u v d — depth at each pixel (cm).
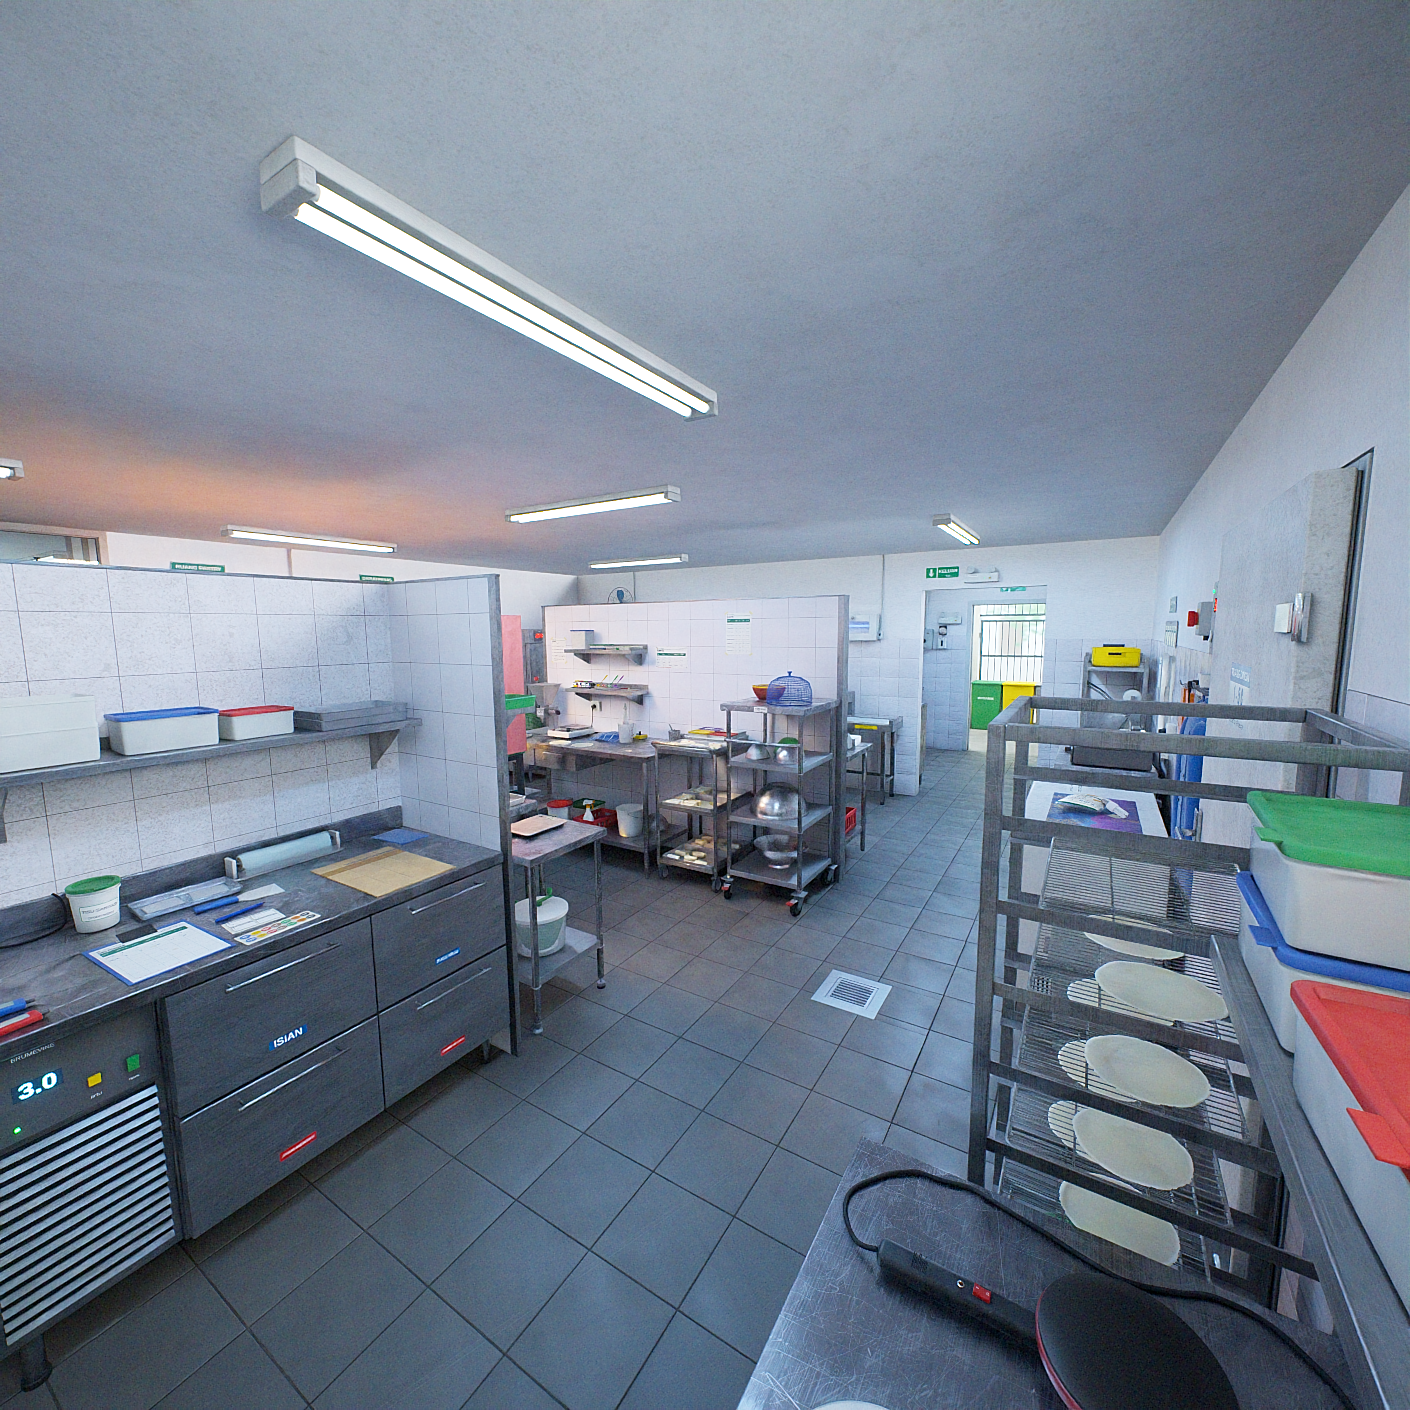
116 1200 154.8
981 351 167.8
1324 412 139.1
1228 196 107.8
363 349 163.3
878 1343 77.4
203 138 93.1
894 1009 286.5
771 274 130.3
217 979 165.8
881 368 178.2
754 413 214.7
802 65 81.9
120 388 187.9
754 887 422.5
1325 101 88.3
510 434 235.4
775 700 403.0
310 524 428.8
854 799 635.9
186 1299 164.5
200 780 216.9
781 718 438.3
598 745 466.4
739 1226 183.2
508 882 247.8
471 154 96.7
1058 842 127.6
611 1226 183.6
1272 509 141.5
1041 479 315.6
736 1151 209.5
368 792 268.0
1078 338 160.7
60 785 187.4
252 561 530.0
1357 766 75.2
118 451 252.9
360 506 368.5
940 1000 293.1
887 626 644.8
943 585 612.0
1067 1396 68.3
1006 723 97.0
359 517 404.1
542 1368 148.4
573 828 297.8
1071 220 113.8
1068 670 563.4
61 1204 145.5
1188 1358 70.7
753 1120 222.6
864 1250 88.9
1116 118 91.0
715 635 459.4
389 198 104.7
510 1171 202.5
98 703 193.6
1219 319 151.3
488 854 241.7
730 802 400.1
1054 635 566.7
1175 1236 102.8
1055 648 567.0
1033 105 88.5
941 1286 81.2
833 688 415.8
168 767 209.2
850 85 85.0
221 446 247.3
